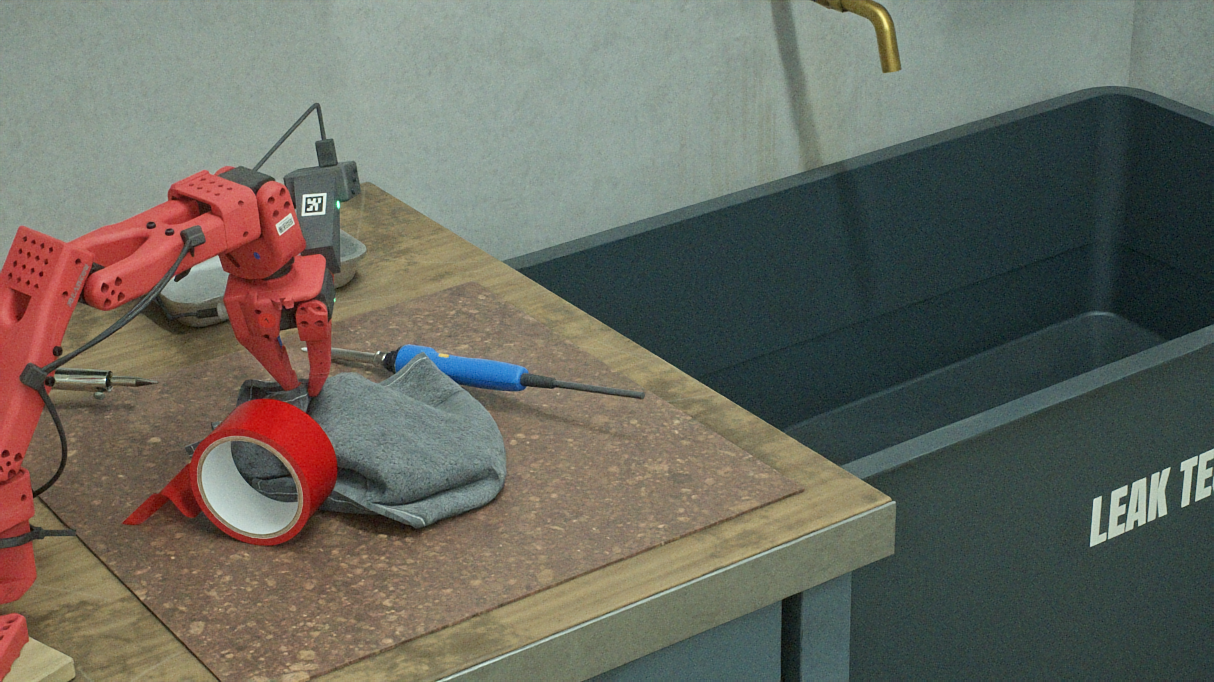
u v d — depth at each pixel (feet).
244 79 6.580
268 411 5.032
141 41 6.359
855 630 6.223
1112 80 8.631
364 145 6.882
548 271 7.214
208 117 6.556
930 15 7.995
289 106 6.692
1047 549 6.570
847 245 7.905
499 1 6.976
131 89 6.392
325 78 6.728
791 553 5.081
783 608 5.390
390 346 5.927
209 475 5.084
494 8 6.974
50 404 4.541
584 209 7.432
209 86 6.525
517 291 6.218
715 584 4.980
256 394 5.373
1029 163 8.276
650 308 7.502
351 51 6.746
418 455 5.161
